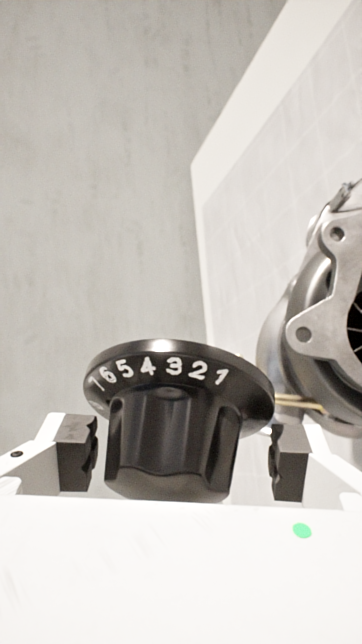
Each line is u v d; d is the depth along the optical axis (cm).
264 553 9.4
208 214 95.4
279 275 69.5
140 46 112.2
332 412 35.4
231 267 85.2
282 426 15.0
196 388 13.5
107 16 111.1
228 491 13.4
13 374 87.7
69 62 105.4
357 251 31.4
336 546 9.6
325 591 8.7
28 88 101.0
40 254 94.1
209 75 116.7
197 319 101.7
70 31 107.2
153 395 13.5
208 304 95.7
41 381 89.0
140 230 102.0
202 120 113.2
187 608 8.3
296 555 9.4
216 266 91.6
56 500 10.6
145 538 9.6
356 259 31.2
